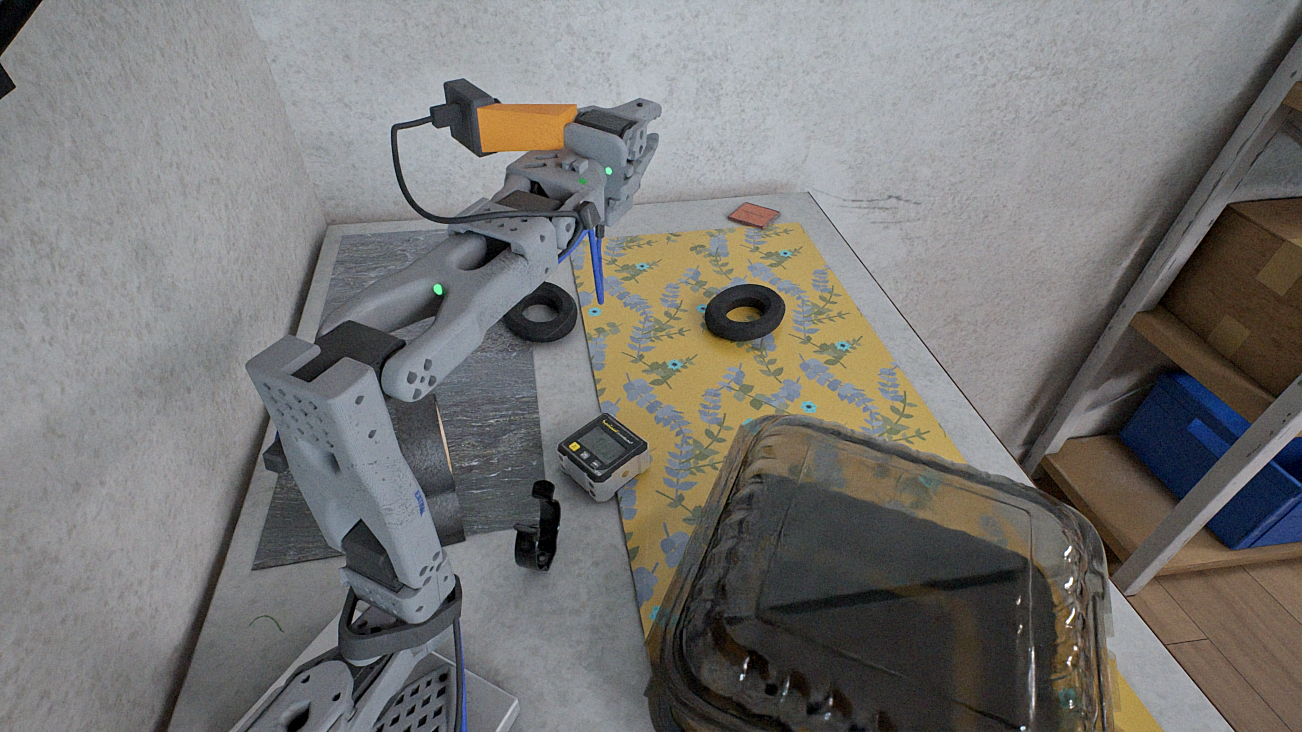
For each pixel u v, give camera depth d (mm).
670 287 791
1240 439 1143
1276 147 1169
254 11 757
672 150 952
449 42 810
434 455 514
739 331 705
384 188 909
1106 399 1560
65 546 388
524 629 482
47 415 385
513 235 360
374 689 377
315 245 868
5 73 387
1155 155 1130
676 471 588
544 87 863
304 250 824
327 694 361
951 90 979
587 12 817
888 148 1020
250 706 444
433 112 416
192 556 508
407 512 326
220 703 445
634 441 569
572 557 526
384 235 858
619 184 441
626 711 444
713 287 794
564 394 658
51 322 396
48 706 369
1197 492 1224
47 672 370
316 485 328
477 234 376
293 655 467
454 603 400
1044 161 1093
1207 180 1147
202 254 574
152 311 492
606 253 841
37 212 398
